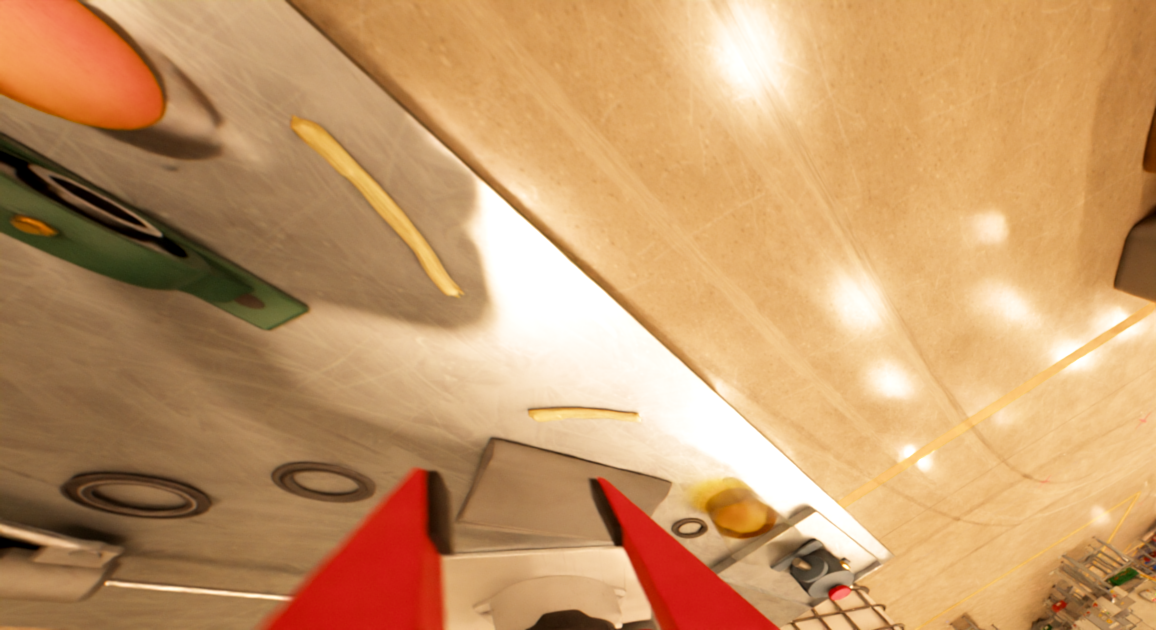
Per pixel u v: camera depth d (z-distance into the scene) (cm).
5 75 16.7
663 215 84.0
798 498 73.0
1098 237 144.9
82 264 20.5
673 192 81.9
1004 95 96.1
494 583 54.1
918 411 174.0
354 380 32.6
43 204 18.8
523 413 40.4
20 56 16.5
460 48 58.8
